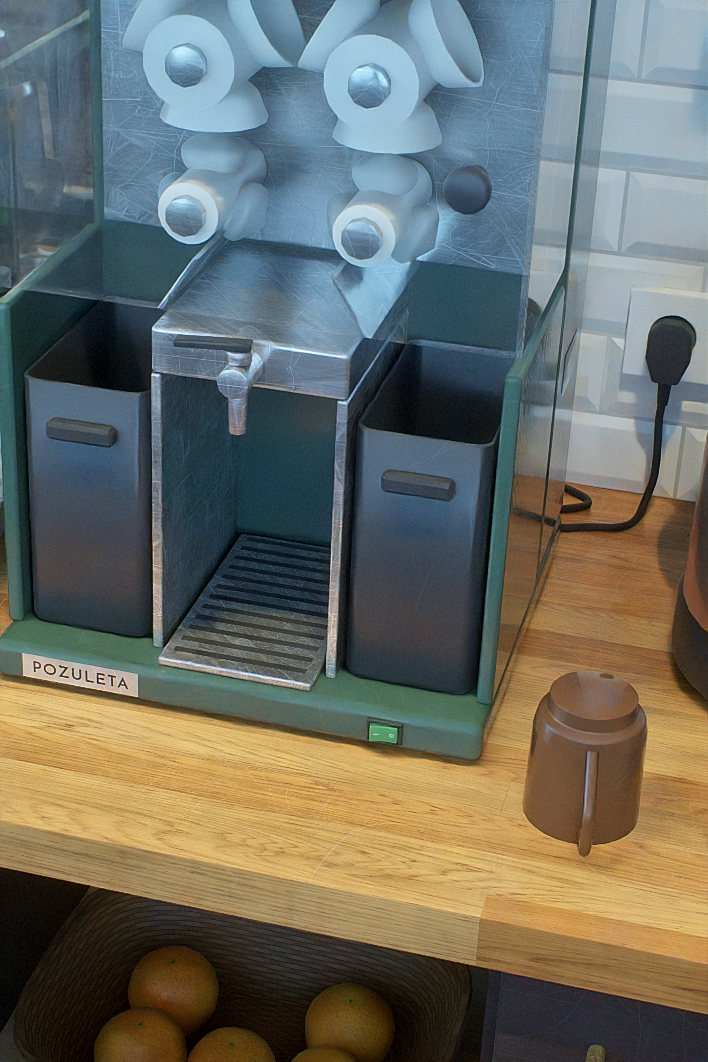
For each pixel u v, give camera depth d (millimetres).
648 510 1721
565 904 1233
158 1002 1632
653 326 1641
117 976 1695
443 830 1296
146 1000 1636
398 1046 1662
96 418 1348
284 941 1709
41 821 1286
